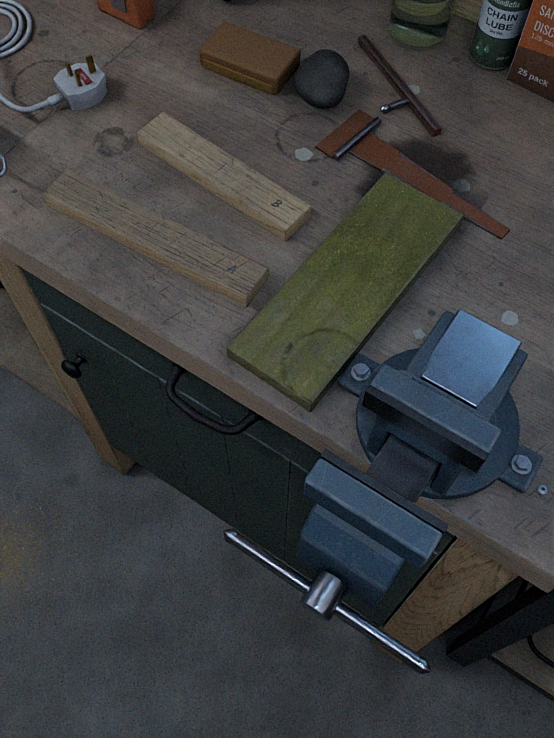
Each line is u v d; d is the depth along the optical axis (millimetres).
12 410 1680
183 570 1510
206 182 808
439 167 835
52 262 771
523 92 894
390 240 763
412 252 756
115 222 773
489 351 618
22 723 1376
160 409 1051
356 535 529
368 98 888
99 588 1493
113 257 775
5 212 803
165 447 1205
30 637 1448
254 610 1473
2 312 1582
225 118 871
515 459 655
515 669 1245
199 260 750
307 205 784
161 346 751
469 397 598
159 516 1564
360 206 784
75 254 776
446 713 1386
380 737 1366
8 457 1626
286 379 687
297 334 710
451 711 1388
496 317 741
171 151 820
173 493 1588
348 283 737
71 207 782
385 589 530
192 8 966
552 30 820
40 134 858
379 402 551
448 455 551
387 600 1124
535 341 728
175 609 1474
